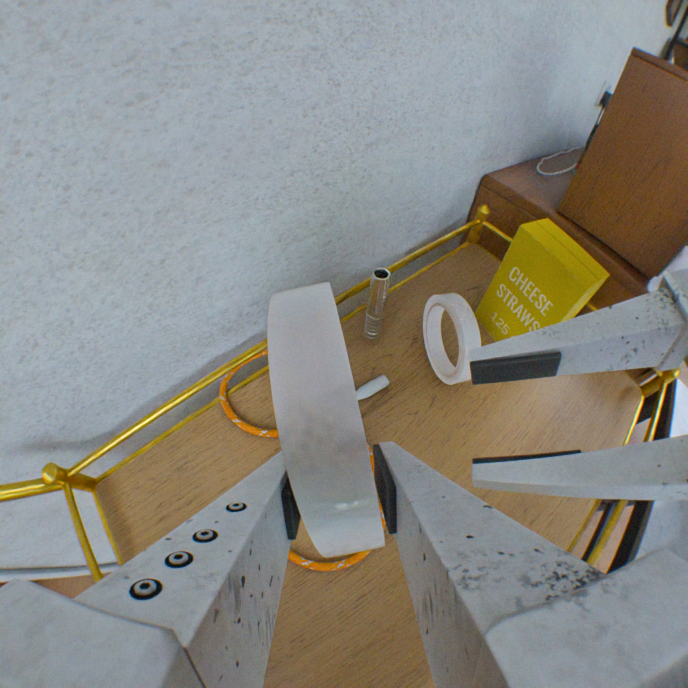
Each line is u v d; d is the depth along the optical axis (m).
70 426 0.259
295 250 0.339
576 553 0.739
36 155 0.109
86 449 0.298
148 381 0.313
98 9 0.077
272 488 0.059
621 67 0.540
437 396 0.343
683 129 0.192
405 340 0.385
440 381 0.354
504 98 0.358
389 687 0.169
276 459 0.081
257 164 0.231
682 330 0.063
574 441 0.307
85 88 0.105
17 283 0.145
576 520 0.253
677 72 0.158
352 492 0.064
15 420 0.197
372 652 0.191
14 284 0.143
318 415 0.065
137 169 0.166
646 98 0.207
